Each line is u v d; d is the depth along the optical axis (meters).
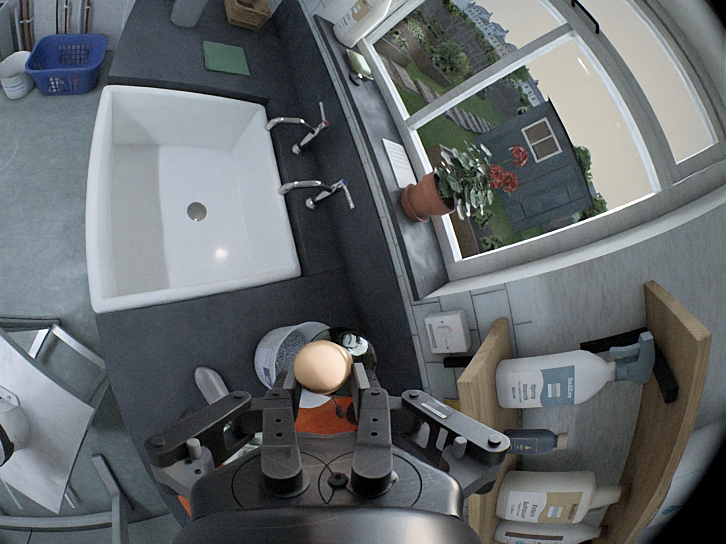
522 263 0.507
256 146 0.762
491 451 0.054
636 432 0.131
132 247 0.610
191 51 0.605
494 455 0.053
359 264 0.683
